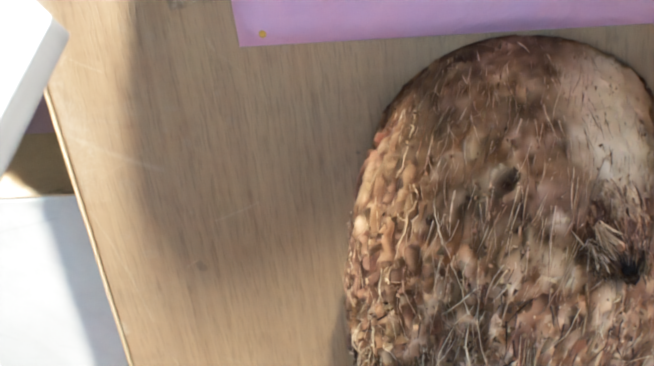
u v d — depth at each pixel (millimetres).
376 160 369
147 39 387
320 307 457
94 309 495
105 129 411
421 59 384
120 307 465
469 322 322
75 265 480
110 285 458
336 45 383
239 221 433
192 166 418
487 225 328
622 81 369
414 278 333
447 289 327
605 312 325
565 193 331
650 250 336
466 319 322
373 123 401
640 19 369
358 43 382
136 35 386
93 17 383
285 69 390
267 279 450
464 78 365
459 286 326
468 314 323
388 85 391
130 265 450
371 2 372
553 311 321
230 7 377
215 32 384
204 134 409
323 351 472
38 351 514
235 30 383
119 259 449
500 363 321
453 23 375
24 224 469
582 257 326
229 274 449
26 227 470
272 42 384
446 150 346
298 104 399
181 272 451
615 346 328
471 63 370
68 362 517
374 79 390
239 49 387
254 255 443
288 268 445
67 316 499
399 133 366
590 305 319
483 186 333
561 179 332
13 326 505
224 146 412
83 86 400
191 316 465
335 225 431
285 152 412
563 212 327
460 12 372
